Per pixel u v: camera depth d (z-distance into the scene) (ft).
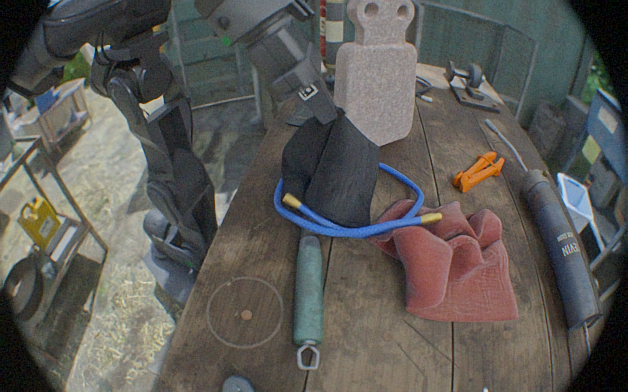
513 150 1.663
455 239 1.080
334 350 0.960
